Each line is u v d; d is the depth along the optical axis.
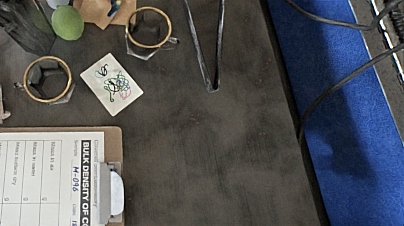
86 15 0.456
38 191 0.385
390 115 0.399
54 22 0.405
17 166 0.395
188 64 0.437
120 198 0.362
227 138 0.404
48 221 0.374
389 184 0.409
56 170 0.393
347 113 0.470
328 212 0.530
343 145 0.483
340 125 0.486
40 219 0.375
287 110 0.413
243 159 0.395
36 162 0.396
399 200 0.396
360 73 0.440
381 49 0.422
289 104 0.614
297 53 0.578
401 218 0.396
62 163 0.395
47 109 0.422
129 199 0.383
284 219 0.372
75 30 0.407
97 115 0.417
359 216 0.463
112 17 0.445
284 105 0.416
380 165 0.420
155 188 0.387
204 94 0.423
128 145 0.404
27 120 0.418
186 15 0.452
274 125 0.408
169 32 0.370
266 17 0.676
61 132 0.408
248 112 0.414
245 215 0.375
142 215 0.377
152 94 0.425
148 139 0.406
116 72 0.435
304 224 0.370
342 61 0.471
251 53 0.440
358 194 0.462
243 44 0.445
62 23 0.398
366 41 0.426
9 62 0.445
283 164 0.392
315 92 0.537
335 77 0.488
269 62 0.435
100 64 0.440
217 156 0.397
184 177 0.390
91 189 0.385
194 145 0.402
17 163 0.397
